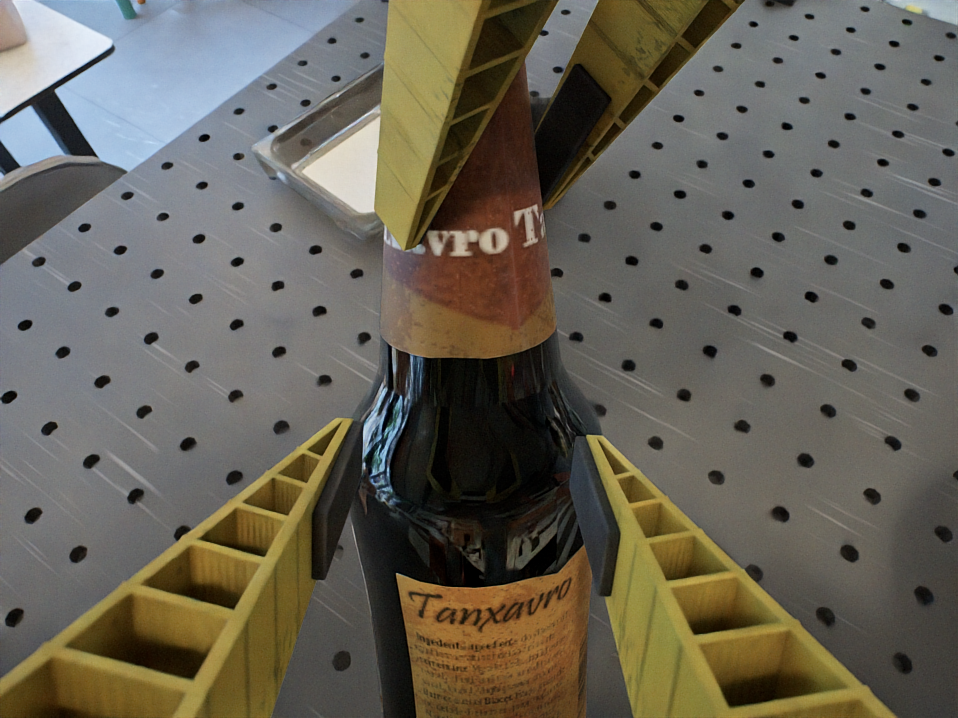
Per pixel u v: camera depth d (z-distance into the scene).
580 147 0.143
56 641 0.061
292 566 0.083
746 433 0.540
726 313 0.590
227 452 0.523
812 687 0.068
